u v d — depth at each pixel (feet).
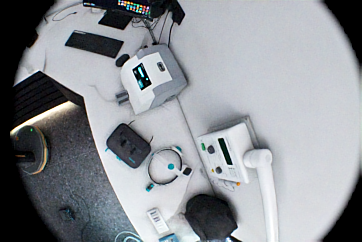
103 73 2.866
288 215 1.442
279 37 1.048
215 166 2.130
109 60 2.952
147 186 2.781
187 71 2.608
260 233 2.047
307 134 1.103
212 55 1.918
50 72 2.395
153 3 2.252
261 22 1.130
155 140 3.008
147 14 2.815
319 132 0.984
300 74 1.013
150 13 2.470
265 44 1.206
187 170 2.868
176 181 2.989
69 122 4.989
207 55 2.005
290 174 1.362
